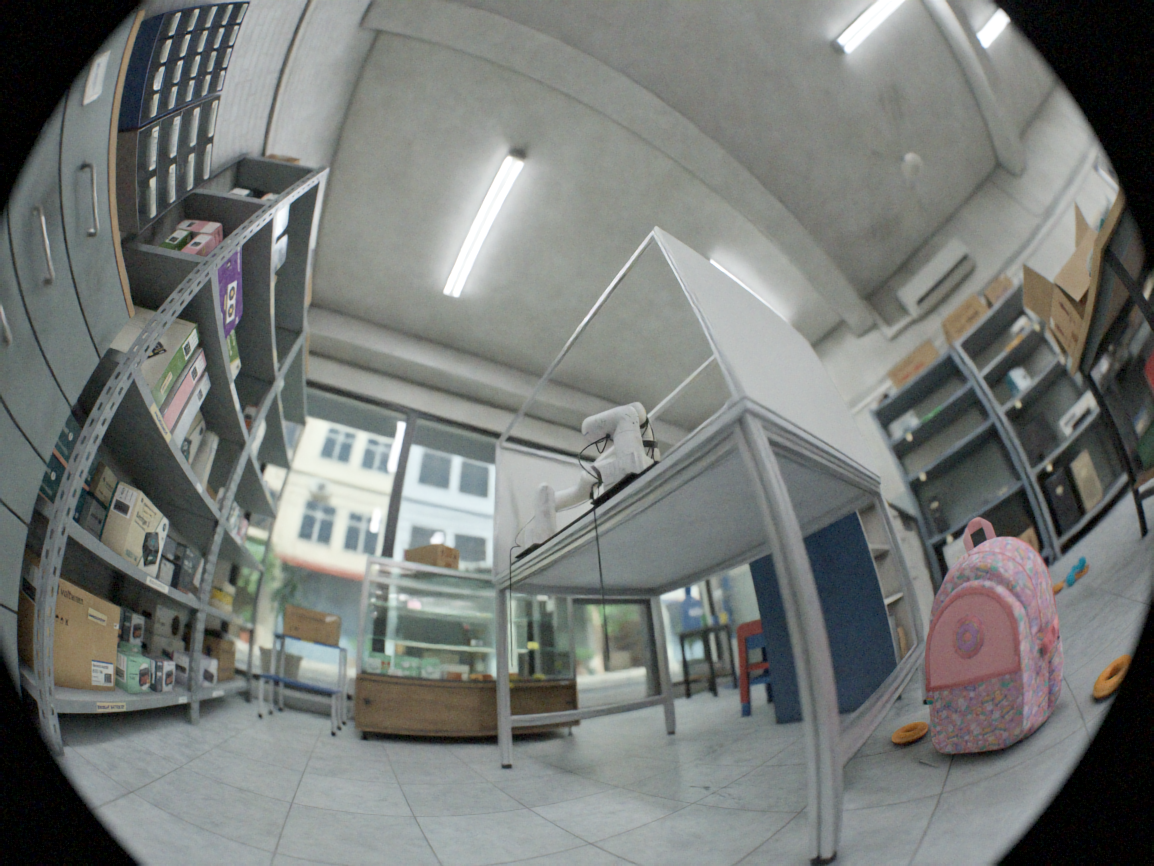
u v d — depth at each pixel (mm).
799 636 409
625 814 570
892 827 161
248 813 243
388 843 351
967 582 375
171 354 552
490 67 1419
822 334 3261
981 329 1511
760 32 1114
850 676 922
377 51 1174
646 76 1500
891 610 1169
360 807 482
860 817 241
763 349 849
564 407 3583
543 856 385
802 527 1209
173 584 772
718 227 2390
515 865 346
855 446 947
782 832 313
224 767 371
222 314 771
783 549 489
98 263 198
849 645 983
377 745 1112
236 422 1047
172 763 228
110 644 264
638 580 1607
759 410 623
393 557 2309
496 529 1624
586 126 1793
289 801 377
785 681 1151
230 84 459
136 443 547
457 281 2648
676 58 1379
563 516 1866
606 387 3827
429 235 2337
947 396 1996
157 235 555
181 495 793
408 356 2929
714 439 666
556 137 1848
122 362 349
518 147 1887
